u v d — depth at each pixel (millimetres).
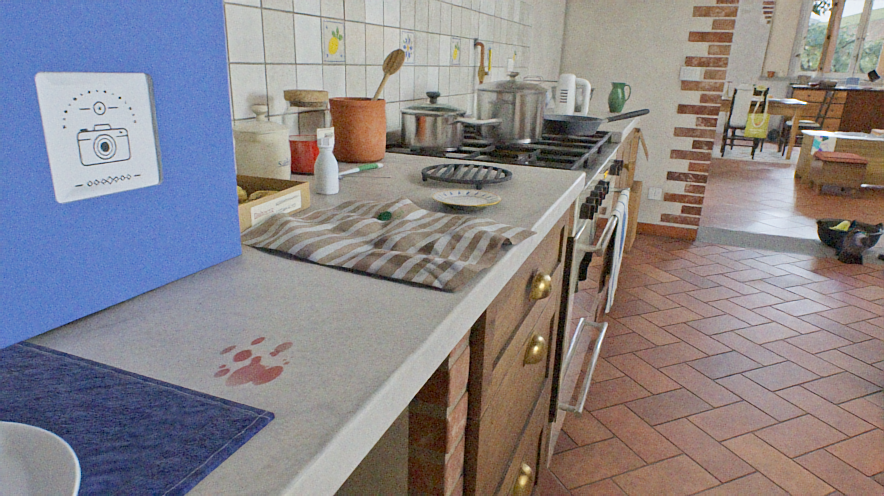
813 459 1759
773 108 7686
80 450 327
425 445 702
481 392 740
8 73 407
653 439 1826
